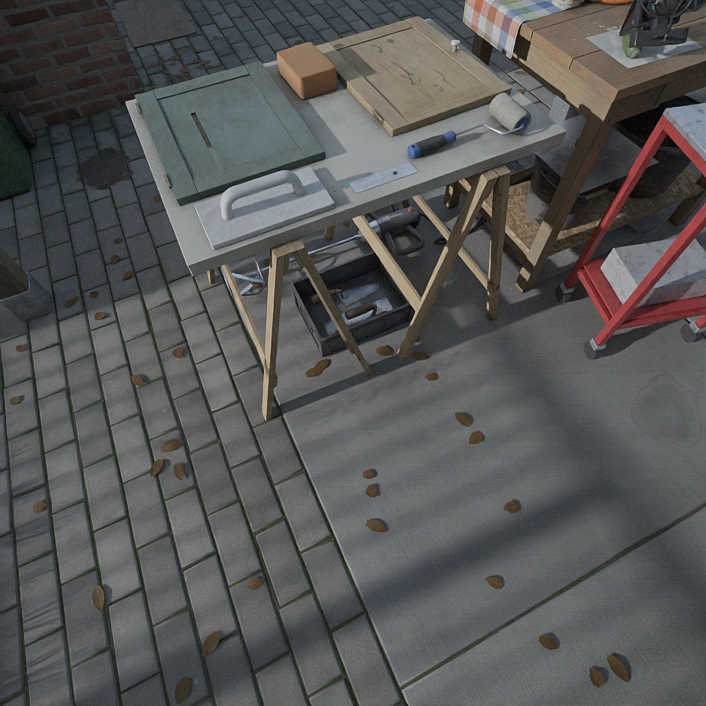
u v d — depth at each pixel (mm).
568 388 1603
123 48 2384
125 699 1186
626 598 1269
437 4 3112
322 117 1169
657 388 1593
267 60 2801
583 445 1496
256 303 1836
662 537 1346
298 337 1746
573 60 1156
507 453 1490
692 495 1405
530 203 1701
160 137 1112
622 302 1509
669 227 1983
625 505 1396
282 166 1048
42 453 1541
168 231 2063
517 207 1791
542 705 1154
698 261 1470
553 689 1170
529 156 1943
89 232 2075
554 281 1850
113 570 1344
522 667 1195
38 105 2417
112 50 2370
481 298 1816
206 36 2979
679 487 1418
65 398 1643
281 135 1108
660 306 1506
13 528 1419
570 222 1678
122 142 2414
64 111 2491
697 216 1101
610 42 1189
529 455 1484
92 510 1435
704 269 1453
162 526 1405
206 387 1649
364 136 1123
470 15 1412
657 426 1522
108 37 2323
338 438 1533
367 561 1336
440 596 1284
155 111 1170
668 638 1218
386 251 1626
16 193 2200
